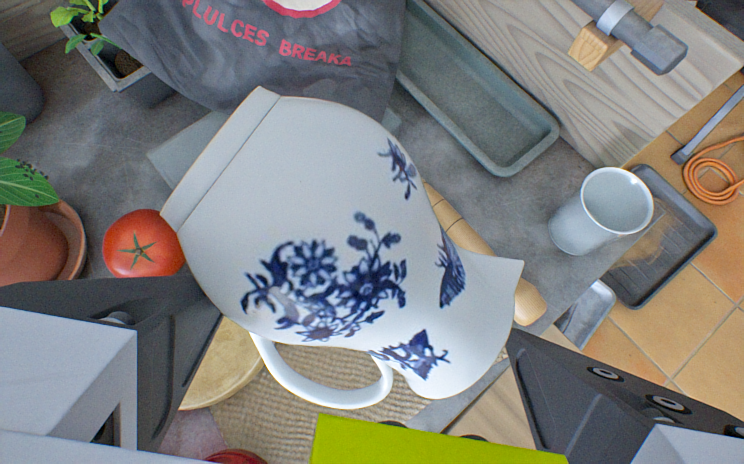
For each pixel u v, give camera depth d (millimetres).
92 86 457
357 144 92
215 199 88
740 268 1288
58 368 58
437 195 399
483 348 114
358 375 359
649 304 1249
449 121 422
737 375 1184
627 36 262
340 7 426
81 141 435
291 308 90
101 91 455
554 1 351
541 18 371
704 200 1353
